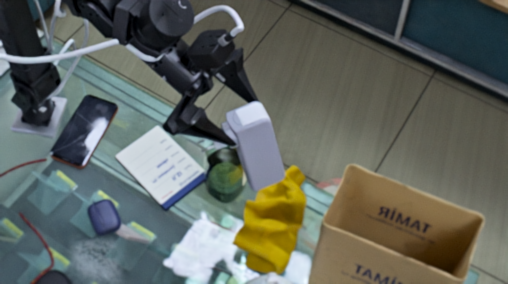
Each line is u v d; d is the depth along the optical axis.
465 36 2.481
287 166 2.447
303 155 2.470
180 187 1.326
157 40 0.952
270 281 1.111
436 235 1.115
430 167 2.420
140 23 0.956
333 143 2.497
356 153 2.468
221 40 0.936
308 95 2.633
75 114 1.436
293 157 2.466
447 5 2.444
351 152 2.471
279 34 2.825
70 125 1.419
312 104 2.606
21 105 1.357
